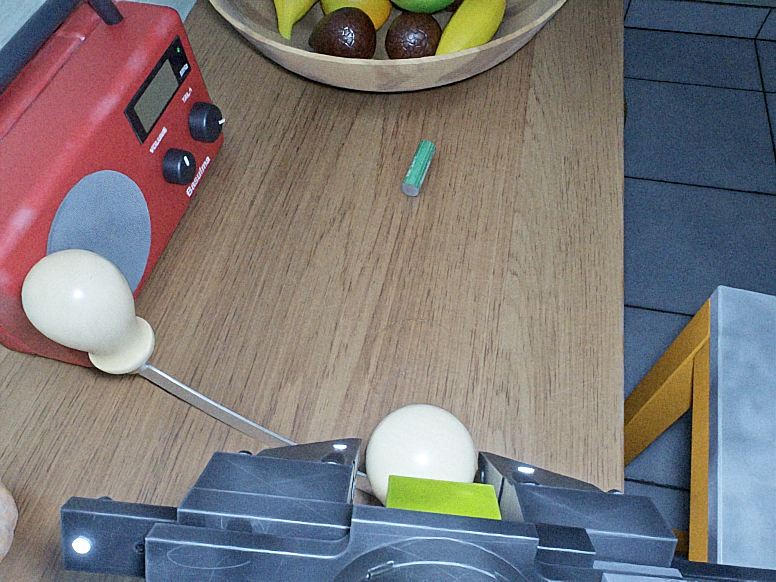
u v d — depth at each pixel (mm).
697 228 1461
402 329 404
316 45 505
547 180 470
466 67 432
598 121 503
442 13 560
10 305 319
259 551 140
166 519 162
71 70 360
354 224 452
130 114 365
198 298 421
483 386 380
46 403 382
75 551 165
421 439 219
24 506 348
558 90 524
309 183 475
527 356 391
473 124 505
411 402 376
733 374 377
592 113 508
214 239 448
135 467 359
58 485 354
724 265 1402
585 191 463
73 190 329
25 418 377
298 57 420
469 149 490
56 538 339
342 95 528
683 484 1143
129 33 378
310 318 410
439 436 220
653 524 167
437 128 503
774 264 1400
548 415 369
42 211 312
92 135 338
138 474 357
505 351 393
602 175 471
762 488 340
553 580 141
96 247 353
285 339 402
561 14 581
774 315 399
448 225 449
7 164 320
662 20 1836
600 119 504
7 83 312
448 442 220
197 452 363
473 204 459
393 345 397
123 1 397
